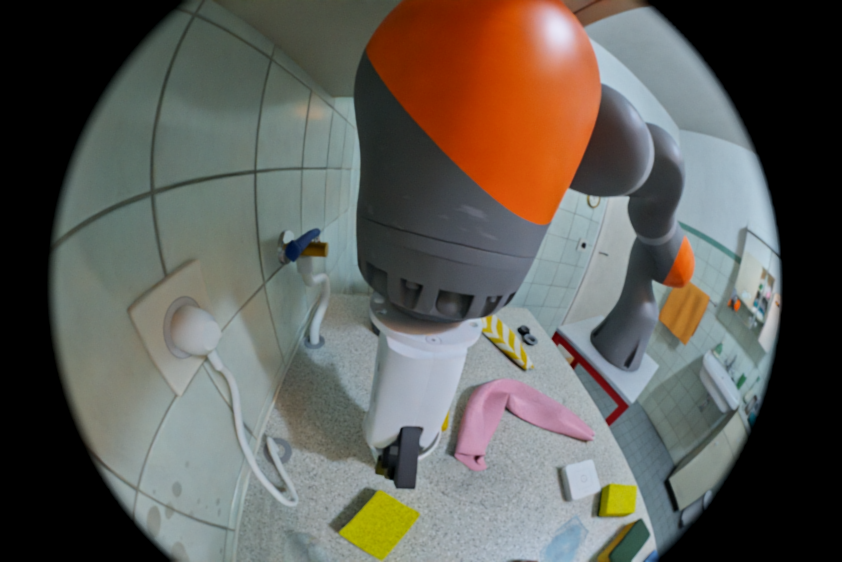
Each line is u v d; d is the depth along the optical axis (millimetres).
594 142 128
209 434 128
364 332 483
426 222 78
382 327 122
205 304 143
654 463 596
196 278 129
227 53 72
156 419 66
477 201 71
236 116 135
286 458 211
